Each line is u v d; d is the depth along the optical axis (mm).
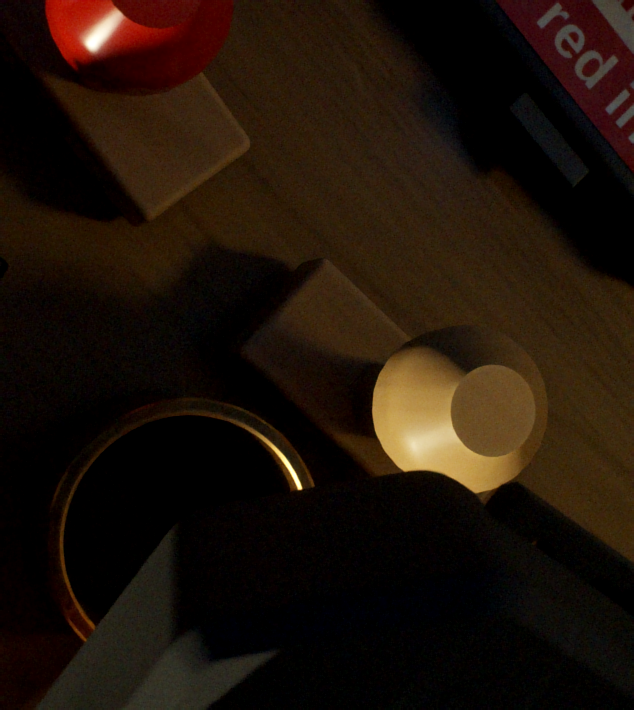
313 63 271
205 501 262
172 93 243
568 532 100
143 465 258
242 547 92
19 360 251
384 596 81
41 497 229
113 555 256
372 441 255
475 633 81
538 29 267
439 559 85
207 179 246
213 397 263
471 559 84
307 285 251
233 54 265
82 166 255
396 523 92
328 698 81
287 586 84
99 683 91
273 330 249
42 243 252
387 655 81
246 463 260
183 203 261
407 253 277
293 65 269
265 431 227
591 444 291
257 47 267
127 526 257
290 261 269
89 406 255
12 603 250
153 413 220
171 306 260
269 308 254
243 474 265
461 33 274
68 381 254
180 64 200
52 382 253
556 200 289
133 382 258
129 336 258
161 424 260
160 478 259
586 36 271
